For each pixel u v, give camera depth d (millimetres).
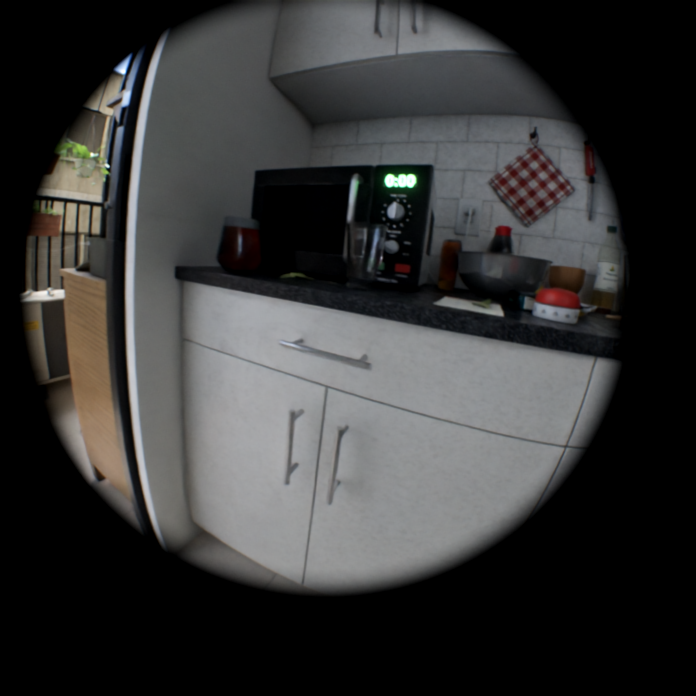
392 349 433
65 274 733
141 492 609
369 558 480
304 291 469
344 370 471
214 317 592
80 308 707
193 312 619
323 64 693
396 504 449
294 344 462
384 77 714
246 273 607
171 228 582
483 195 841
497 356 370
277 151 885
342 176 598
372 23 625
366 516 475
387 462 451
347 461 483
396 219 547
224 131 667
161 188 542
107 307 533
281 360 525
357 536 487
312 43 700
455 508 405
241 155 739
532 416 353
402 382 430
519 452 362
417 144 912
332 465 447
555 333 320
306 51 710
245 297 550
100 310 648
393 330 430
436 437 413
